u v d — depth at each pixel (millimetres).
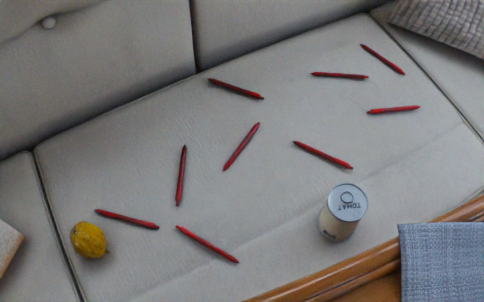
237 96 986
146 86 1010
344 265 526
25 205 848
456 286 517
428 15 1014
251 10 969
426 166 900
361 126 949
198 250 806
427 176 887
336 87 999
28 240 810
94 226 778
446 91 1018
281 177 883
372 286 523
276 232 826
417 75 1033
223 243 814
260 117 957
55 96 869
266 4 973
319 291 509
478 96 1001
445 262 527
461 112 988
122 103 1019
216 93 991
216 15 936
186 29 929
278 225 838
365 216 841
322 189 873
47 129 940
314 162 900
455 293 512
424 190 872
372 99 986
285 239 818
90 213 841
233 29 998
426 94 1002
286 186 873
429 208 853
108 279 778
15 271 776
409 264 519
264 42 1100
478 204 563
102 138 933
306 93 991
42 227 827
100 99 956
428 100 993
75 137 934
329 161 902
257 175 885
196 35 975
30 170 896
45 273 776
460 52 1077
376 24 1131
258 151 914
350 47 1070
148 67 954
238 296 764
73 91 887
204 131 939
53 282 768
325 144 923
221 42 1019
